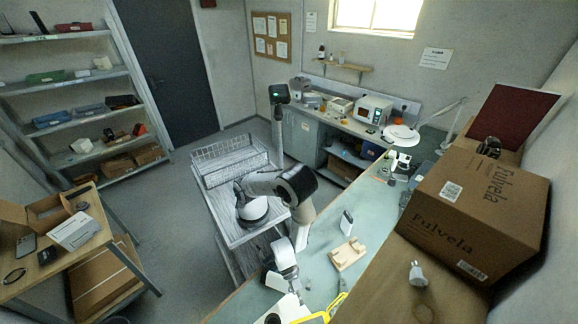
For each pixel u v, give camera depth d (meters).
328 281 0.919
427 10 1.641
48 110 2.113
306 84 2.447
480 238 0.450
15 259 1.076
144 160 2.708
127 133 2.515
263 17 2.865
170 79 2.779
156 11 2.384
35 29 1.849
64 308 1.356
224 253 1.764
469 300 0.477
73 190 1.460
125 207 2.347
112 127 2.546
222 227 1.014
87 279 1.463
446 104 1.819
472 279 0.503
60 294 1.397
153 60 2.560
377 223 1.150
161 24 2.466
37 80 1.820
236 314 0.828
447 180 0.531
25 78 1.799
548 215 0.461
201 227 2.131
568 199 0.426
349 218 1.013
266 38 2.996
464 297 0.482
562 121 0.700
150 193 2.512
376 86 2.185
